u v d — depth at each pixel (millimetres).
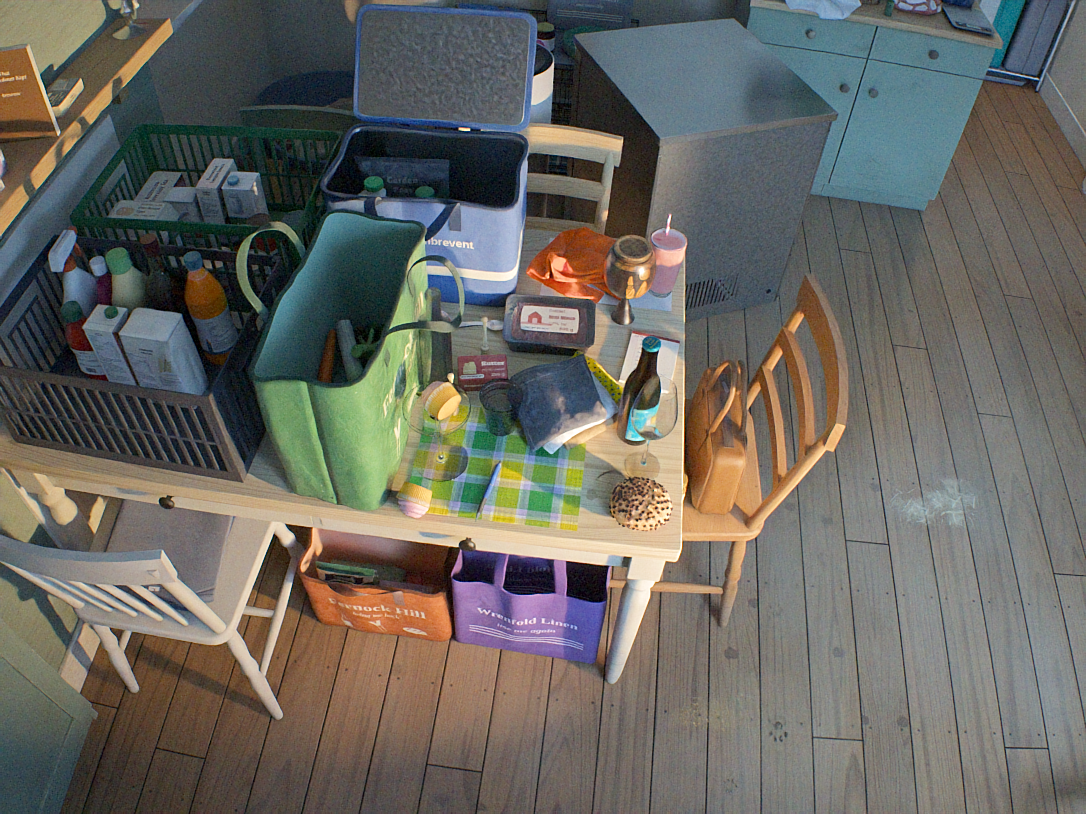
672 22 3293
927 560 2348
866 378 2798
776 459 1801
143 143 1906
